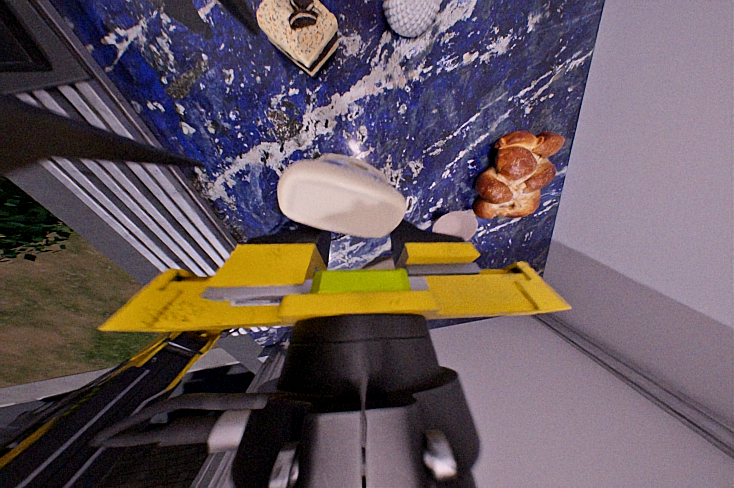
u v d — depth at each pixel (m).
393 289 0.054
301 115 0.279
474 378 0.402
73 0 0.210
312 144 0.299
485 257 0.443
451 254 0.083
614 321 0.361
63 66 0.205
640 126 0.252
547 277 0.478
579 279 0.400
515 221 0.402
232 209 0.338
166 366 0.219
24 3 0.182
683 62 0.208
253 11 0.225
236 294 0.062
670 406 0.292
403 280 0.058
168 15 0.221
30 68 0.200
